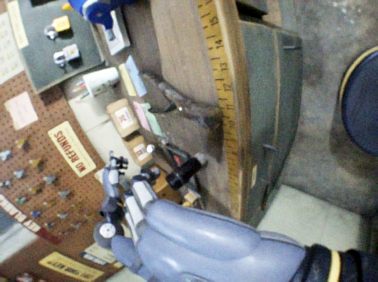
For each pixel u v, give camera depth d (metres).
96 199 0.621
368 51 0.246
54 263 0.458
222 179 0.270
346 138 0.592
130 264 0.201
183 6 0.124
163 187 0.543
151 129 0.434
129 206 0.104
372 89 0.270
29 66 0.279
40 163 0.412
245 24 0.145
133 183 0.103
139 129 0.553
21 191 0.355
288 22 0.490
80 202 0.563
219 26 0.113
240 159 0.202
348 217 0.650
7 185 0.300
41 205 0.424
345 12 0.285
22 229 0.406
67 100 0.459
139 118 0.473
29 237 0.381
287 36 0.289
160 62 0.217
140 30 0.204
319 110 0.682
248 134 0.196
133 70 0.305
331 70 0.512
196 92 0.195
